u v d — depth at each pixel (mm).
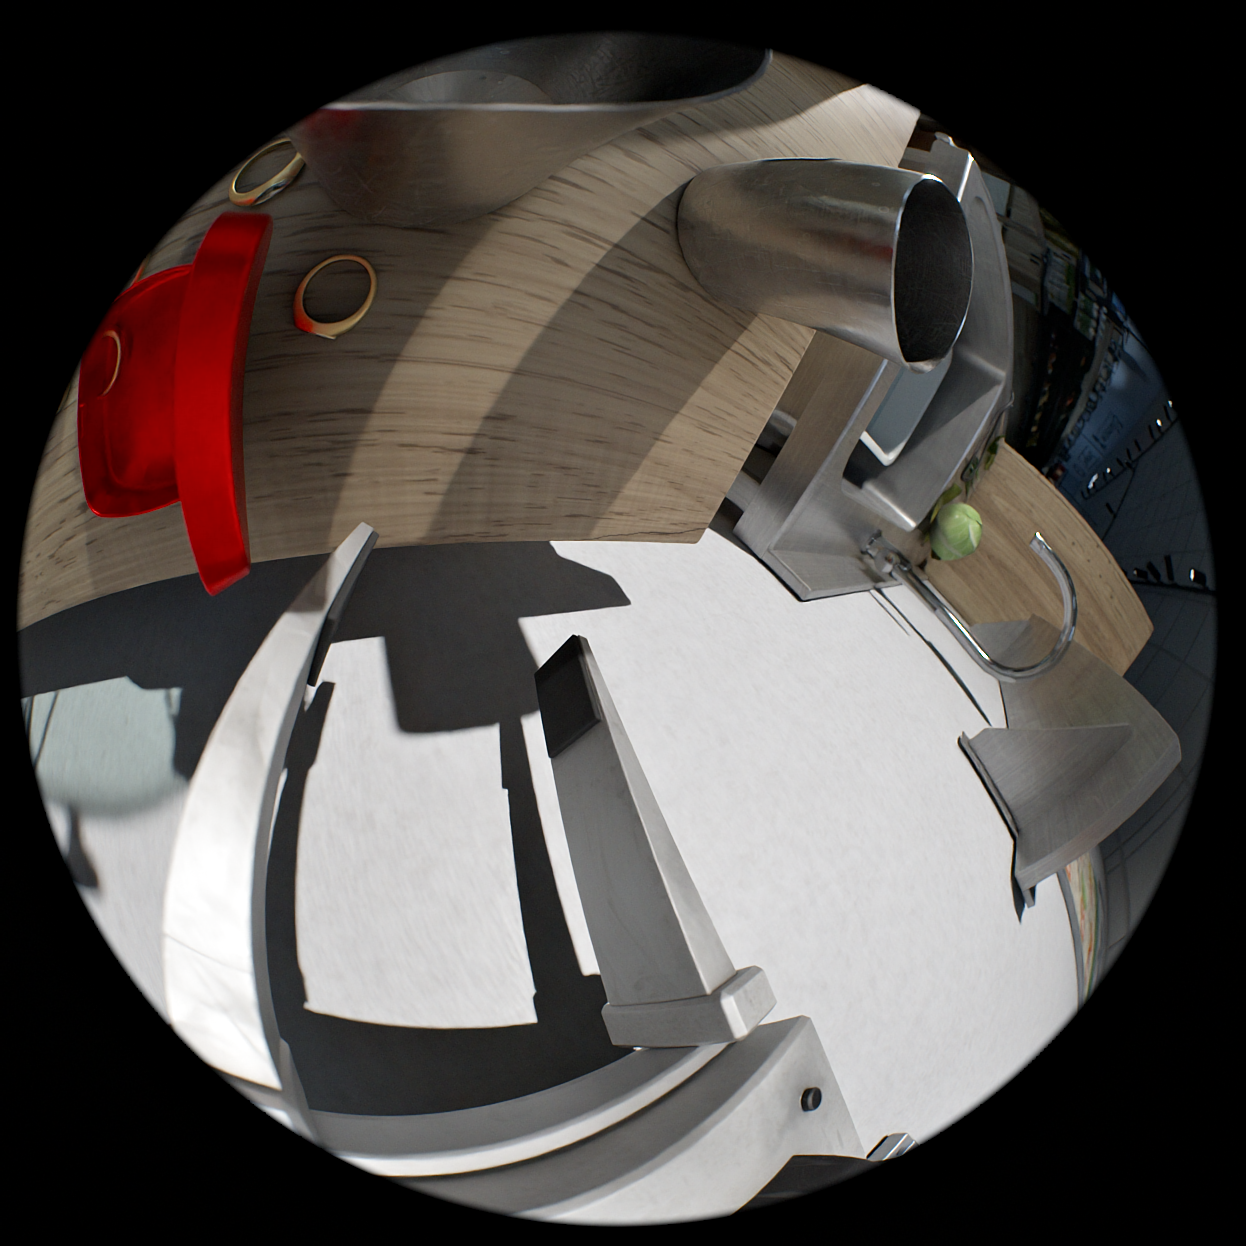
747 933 95
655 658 183
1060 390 1280
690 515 157
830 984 80
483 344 67
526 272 57
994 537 757
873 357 196
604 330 78
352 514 82
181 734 60
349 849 75
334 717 100
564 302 67
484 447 90
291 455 60
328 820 77
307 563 138
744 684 195
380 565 157
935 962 85
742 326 91
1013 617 731
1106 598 385
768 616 263
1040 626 512
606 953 57
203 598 95
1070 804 121
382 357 57
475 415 82
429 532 101
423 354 62
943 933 100
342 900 63
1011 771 202
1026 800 179
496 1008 58
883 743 205
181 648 77
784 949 92
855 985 79
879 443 566
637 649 183
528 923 81
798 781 157
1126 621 305
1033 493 590
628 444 113
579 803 82
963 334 321
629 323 79
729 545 337
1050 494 530
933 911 112
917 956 89
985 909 113
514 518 114
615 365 88
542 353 76
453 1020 51
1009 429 3163
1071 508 467
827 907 109
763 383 115
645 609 210
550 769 122
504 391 80
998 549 751
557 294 65
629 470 122
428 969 60
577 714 93
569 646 108
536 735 129
